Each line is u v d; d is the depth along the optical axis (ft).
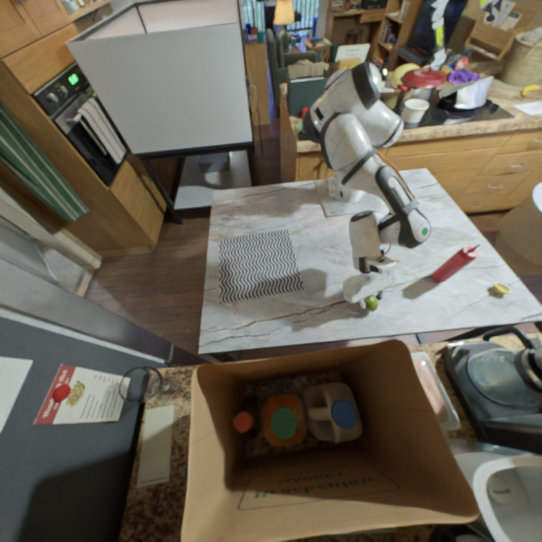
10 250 5.760
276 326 2.503
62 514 1.310
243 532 0.750
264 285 2.803
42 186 4.298
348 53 4.937
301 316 2.549
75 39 3.790
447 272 2.493
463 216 3.225
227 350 2.393
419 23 10.438
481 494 1.067
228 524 0.824
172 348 2.906
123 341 1.981
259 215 3.521
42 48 3.629
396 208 1.825
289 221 3.403
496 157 5.020
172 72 4.079
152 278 6.439
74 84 4.211
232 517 0.870
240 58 3.986
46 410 1.276
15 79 3.207
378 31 14.451
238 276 2.904
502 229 4.820
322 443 1.808
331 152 1.847
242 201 3.736
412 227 1.865
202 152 5.485
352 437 1.387
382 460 1.311
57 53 3.904
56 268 6.891
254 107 10.543
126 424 1.912
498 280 2.634
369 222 2.014
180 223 7.548
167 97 4.402
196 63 3.998
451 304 2.510
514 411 1.733
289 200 3.671
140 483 1.741
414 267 2.808
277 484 1.138
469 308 2.471
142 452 1.848
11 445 1.100
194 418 0.902
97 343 1.726
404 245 1.970
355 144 1.736
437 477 0.882
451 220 3.198
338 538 1.521
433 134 4.362
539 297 5.368
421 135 4.360
